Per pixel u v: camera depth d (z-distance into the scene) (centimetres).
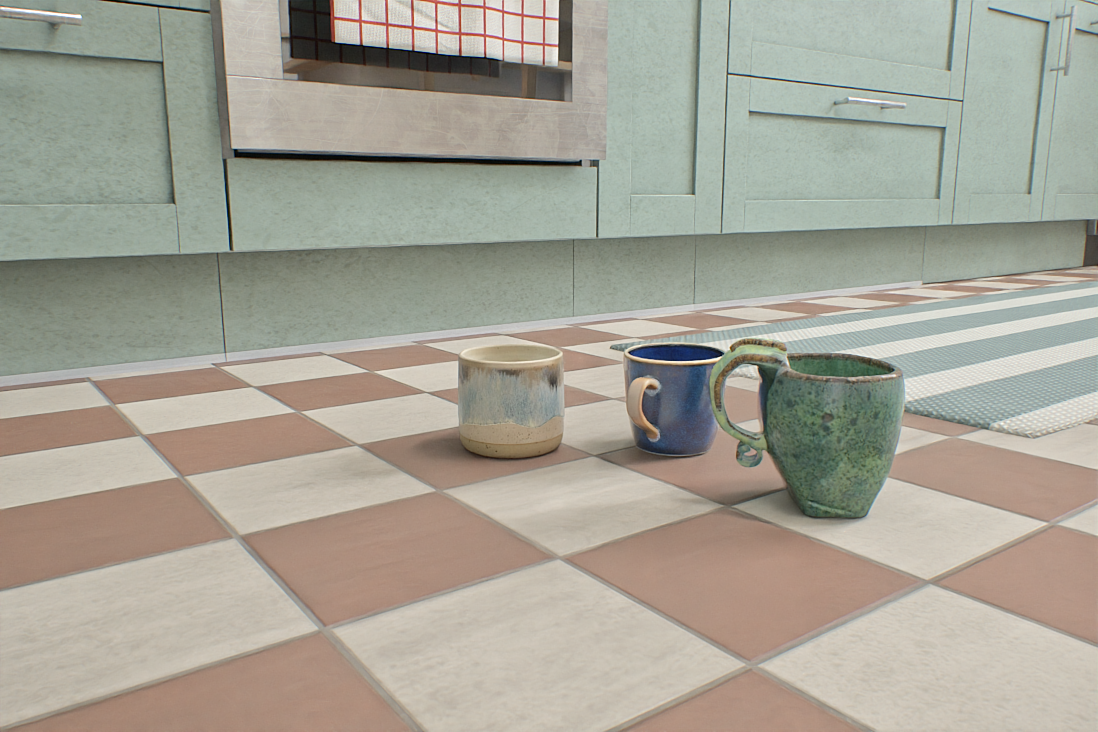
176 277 110.0
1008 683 38.1
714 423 71.6
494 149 124.4
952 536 54.6
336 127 110.2
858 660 40.0
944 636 42.2
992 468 68.3
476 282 136.6
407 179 119.7
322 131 109.2
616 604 45.6
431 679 38.6
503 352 77.7
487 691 37.6
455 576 49.1
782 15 159.9
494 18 112.4
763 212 164.3
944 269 217.4
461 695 37.3
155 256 108.2
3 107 91.8
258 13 102.4
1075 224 256.0
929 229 210.5
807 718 35.6
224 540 54.5
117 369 107.5
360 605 45.6
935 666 39.5
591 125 134.0
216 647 41.4
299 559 51.5
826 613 44.5
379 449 74.3
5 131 92.2
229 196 106.1
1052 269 251.9
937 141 196.4
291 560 51.4
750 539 54.2
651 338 132.9
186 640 42.1
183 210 103.2
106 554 52.4
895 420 56.4
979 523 56.8
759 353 59.1
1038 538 54.2
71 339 104.1
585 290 149.9
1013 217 220.8
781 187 167.4
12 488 64.6
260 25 102.8
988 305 167.5
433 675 38.9
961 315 152.7
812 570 49.7
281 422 83.5
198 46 101.3
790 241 180.3
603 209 141.1
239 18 101.3
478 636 42.3
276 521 57.7
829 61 168.7
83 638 42.4
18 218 93.5
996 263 232.2
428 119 117.5
